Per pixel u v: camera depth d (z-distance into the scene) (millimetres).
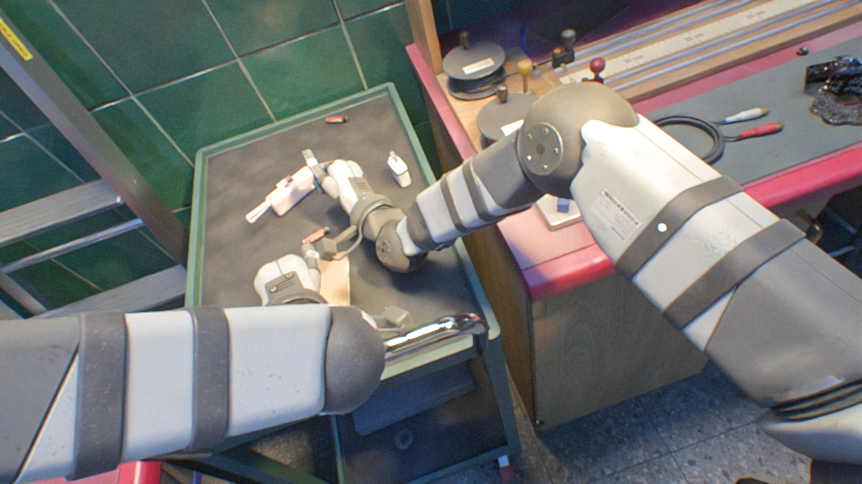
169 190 980
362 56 880
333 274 657
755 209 283
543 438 1196
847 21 661
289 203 763
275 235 743
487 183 406
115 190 762
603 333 766
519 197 392
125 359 185
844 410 226
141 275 1140
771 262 246
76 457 170
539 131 331
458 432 1054
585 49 728
